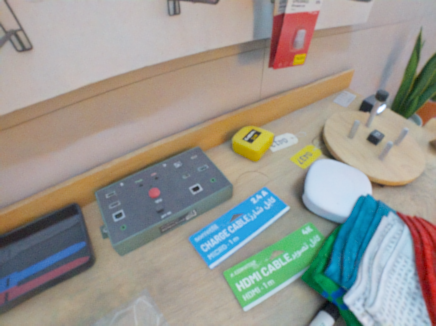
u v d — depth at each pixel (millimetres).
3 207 291
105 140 329
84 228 299
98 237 319
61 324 235
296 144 455
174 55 277
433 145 434
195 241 312
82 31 203
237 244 307
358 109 547
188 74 340
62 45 200
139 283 273
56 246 302
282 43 292
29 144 264
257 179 394
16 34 171
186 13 250
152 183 347
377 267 233
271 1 297
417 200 346
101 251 303
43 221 312
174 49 272
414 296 208
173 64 316
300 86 507
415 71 652
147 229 292
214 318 244
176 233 325
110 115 310
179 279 278
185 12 249
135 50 246
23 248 296
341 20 407
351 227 288
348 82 610
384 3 505
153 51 259
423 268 220
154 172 363
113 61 240
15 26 172
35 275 271
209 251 301
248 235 316
